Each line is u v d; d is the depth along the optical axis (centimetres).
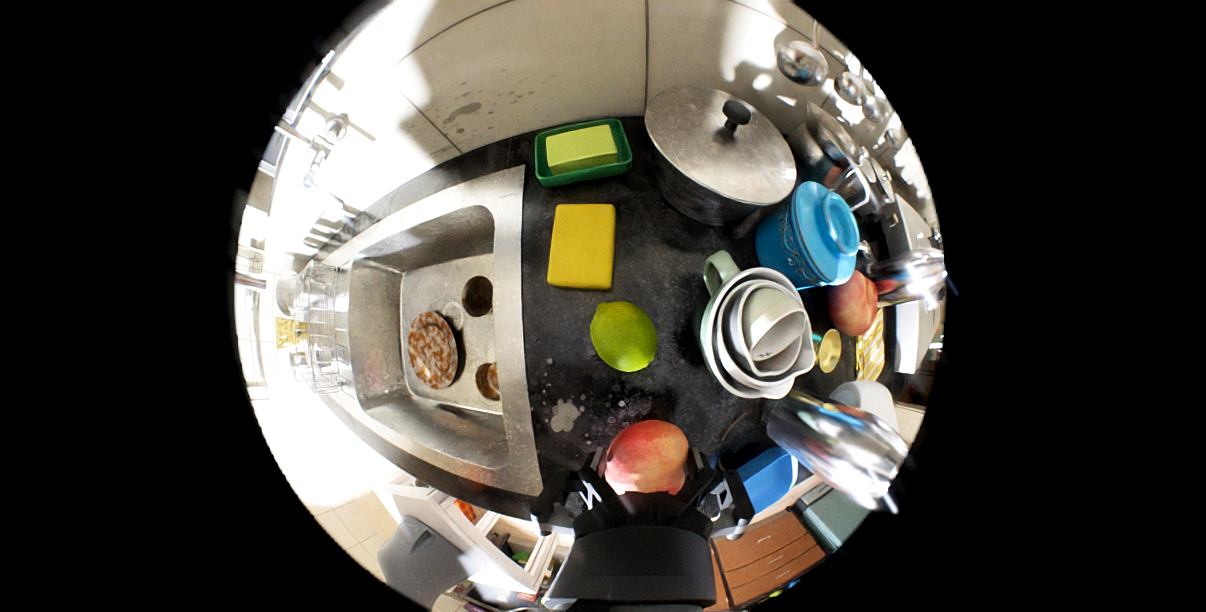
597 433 22.9
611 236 22.6
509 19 9.1
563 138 24.3
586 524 8.4
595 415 23.2
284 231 18.9
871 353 15.9
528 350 25.0
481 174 29.0
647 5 7.9
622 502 9.6
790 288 15.2
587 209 23.1
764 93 16.2
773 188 14.5
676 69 16.9
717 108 15.5
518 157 28.3
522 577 19.7
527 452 23.4
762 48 8.7
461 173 29.8
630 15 9.7
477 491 23.9
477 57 13.2
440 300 47.5
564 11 9.2
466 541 20.4
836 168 11.8
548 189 26.9
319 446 28.6
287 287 28.2
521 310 25.4
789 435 13.1
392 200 32.7
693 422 21.5
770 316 12.5
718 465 20.1
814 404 12.3
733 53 11.6
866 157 9.2
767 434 17.6
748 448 19.7
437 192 30.2
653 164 21.9
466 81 16.3
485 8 6.5
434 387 44.0
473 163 29.6
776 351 15.0
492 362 43.9
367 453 60.3
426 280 48.9
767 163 14.4
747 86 16.2
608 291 24.5
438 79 14.2
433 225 31.2
